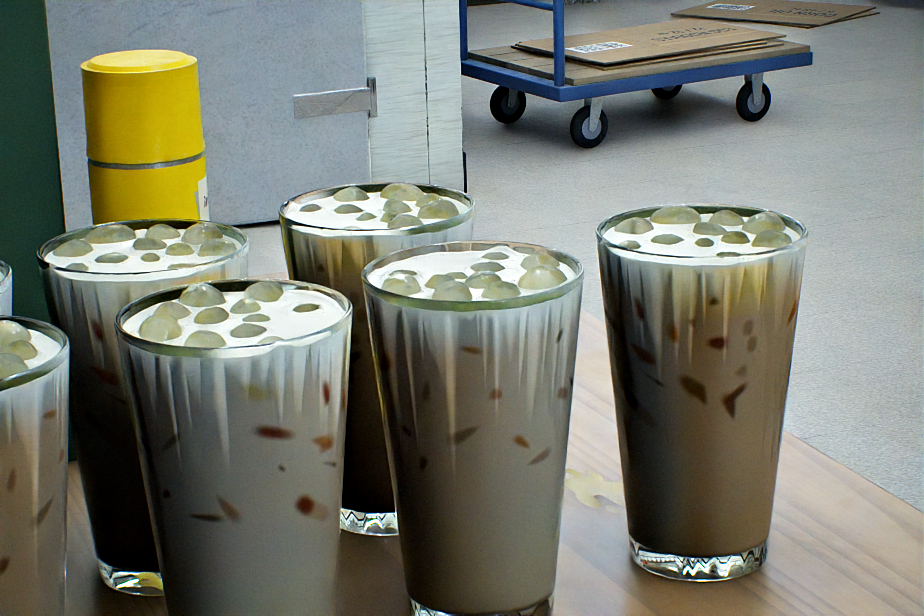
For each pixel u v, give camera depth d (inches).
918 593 33.14
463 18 236.25
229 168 193.89
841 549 34.90
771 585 33.58
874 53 279.94
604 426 41.02
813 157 219.74
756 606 32.83
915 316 163.84
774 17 308.68
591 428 40.93
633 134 233.64
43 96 37.77
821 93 253.81
